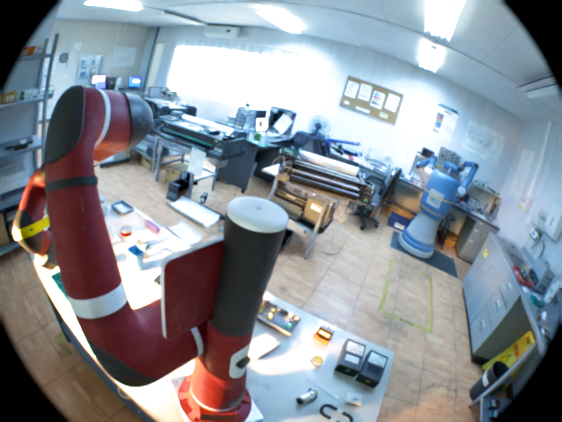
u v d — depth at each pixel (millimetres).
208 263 353
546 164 2280
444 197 3179
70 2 2424
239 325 406
